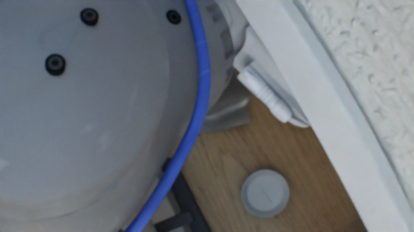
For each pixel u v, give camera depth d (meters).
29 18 0.080
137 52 0.104
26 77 0.076
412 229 0.155
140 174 0.129
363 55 0.165
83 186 0.085
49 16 0.084
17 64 0.075
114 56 0.096
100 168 0.088
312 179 0.515
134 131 0.098
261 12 0.189
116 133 0.092
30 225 0.093
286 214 0.506
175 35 0.161
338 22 0.170
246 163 0.522
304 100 0.186
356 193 0.175
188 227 0.465
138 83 0.101
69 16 0.088
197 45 0.161
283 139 0.528
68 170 0.082
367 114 0.174
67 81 0.083
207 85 0.159
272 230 0.501
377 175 0.161
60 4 0.088
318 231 0.499
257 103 0.539
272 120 0.534
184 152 0.155
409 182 0.163
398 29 0.145
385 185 0.159
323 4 0.174
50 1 0.086
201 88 0.159
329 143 0.181
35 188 0.076
